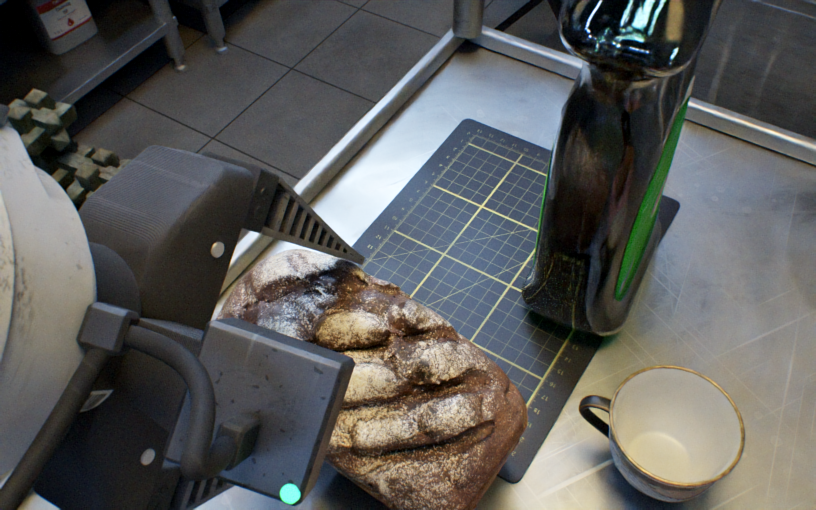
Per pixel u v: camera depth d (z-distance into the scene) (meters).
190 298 0.271
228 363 0.223
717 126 0.592
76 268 0.205
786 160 0.575
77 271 0.205
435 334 0.378
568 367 0.471
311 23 2.147
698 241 0.531
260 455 0.221
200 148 1.855
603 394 0.462
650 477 0.376
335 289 0.390
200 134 1.886
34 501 0.435
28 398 0.195
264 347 0.222
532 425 0.449
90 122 1.928
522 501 0.424
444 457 0.350
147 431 0.270
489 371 0.370
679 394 0.420
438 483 0.347
